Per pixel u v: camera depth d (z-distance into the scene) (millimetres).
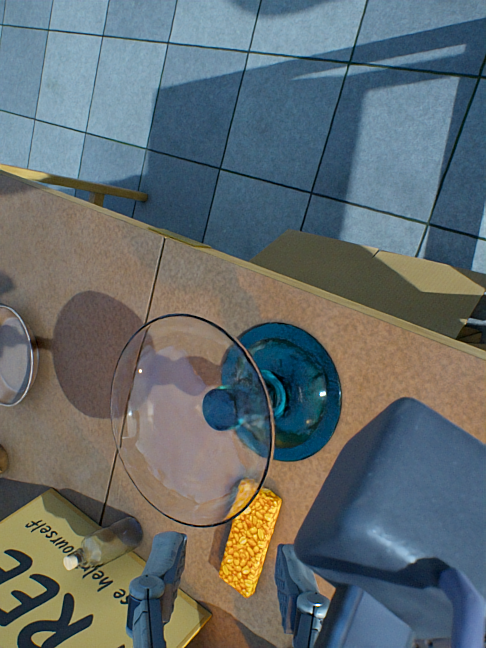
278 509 546
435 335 476
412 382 463
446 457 73
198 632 631
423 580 65
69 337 737
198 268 595
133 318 661
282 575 202
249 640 587
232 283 569
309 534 78
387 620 77
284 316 534
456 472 73
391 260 1156
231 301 571
